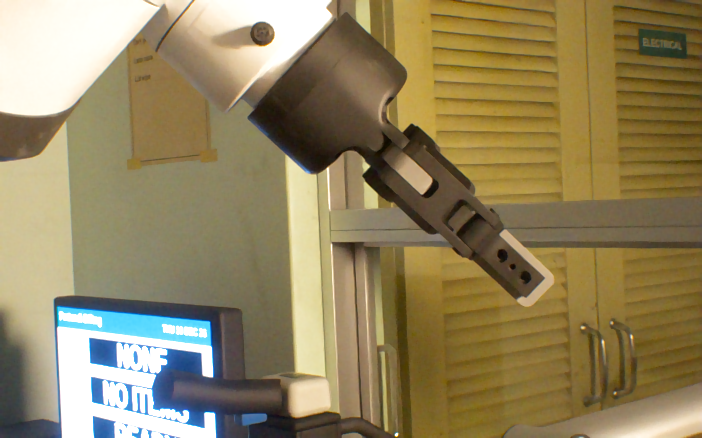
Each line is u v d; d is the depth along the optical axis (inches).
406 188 19.81
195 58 20.75
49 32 17.05
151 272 62.58
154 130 61.63
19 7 16.72
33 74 17.35
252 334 55.30
